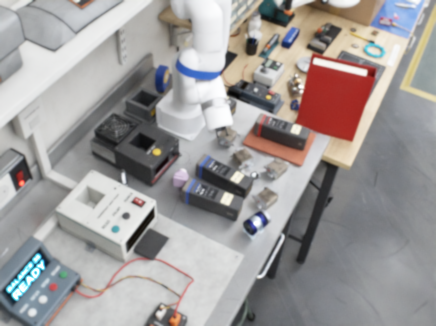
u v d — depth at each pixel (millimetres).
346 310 2226
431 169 2815
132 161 1444
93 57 1508
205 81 1396
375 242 2472
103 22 1068
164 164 1473
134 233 1265
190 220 1412
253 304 2222
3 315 1181
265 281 2300
